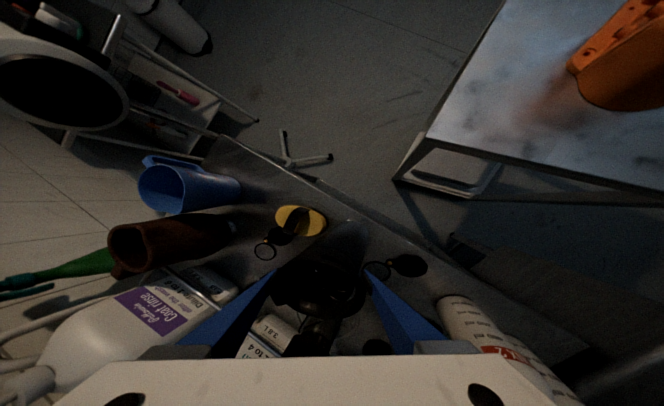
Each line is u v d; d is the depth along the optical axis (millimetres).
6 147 669
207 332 78
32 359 245
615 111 278
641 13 251
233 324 85
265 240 427
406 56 1105
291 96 1293
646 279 946
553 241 1022
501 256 647
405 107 1132
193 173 331
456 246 985
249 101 1371
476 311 301
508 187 1047
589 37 277
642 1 232
